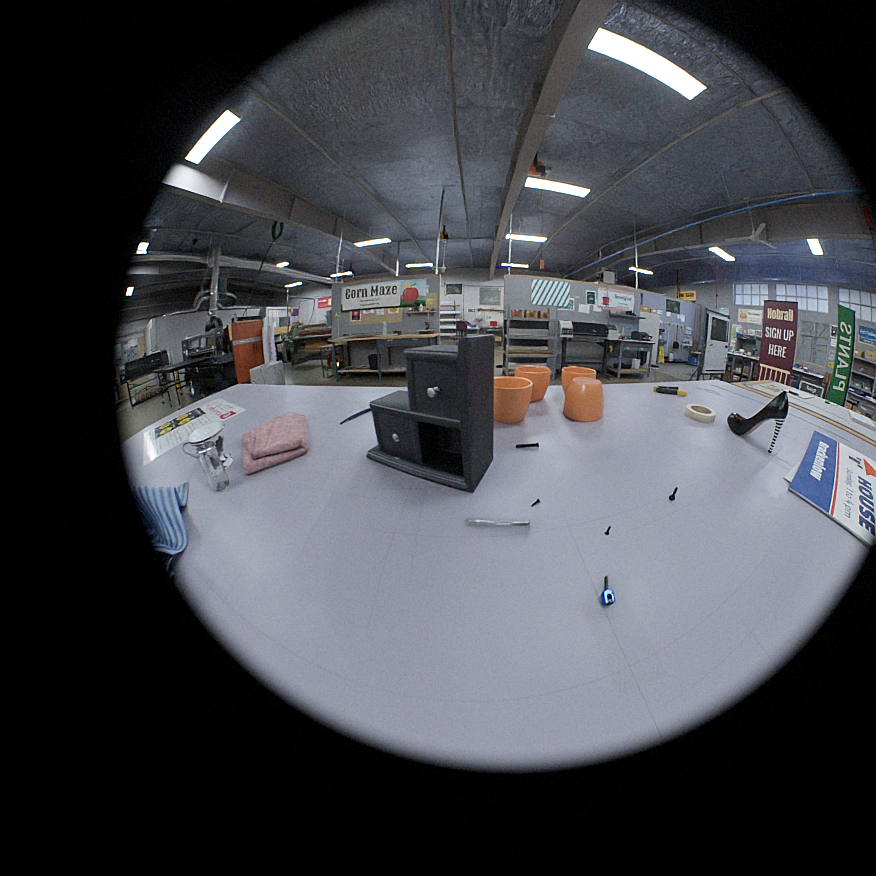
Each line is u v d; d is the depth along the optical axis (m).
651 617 0.102
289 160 1.210
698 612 0.083
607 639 0.092
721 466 0.316
